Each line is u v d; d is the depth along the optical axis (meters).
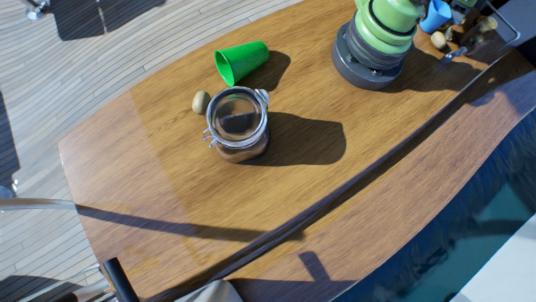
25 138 1.382
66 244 1.235
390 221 0.565
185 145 0.533
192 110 0.551
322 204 0.571
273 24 0.610
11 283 1.167
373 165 0.595
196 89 0.563
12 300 1.147
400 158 0.601
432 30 0.608
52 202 0.460
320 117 0.556
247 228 0.498
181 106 0.553
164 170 0.519
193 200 0.507
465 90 0.660
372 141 0.547
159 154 0.526
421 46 0.617
